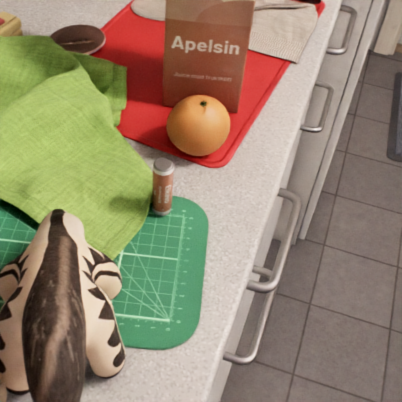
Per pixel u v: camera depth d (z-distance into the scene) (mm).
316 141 1325
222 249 431
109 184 454
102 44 585
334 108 1248
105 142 489
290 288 1496
